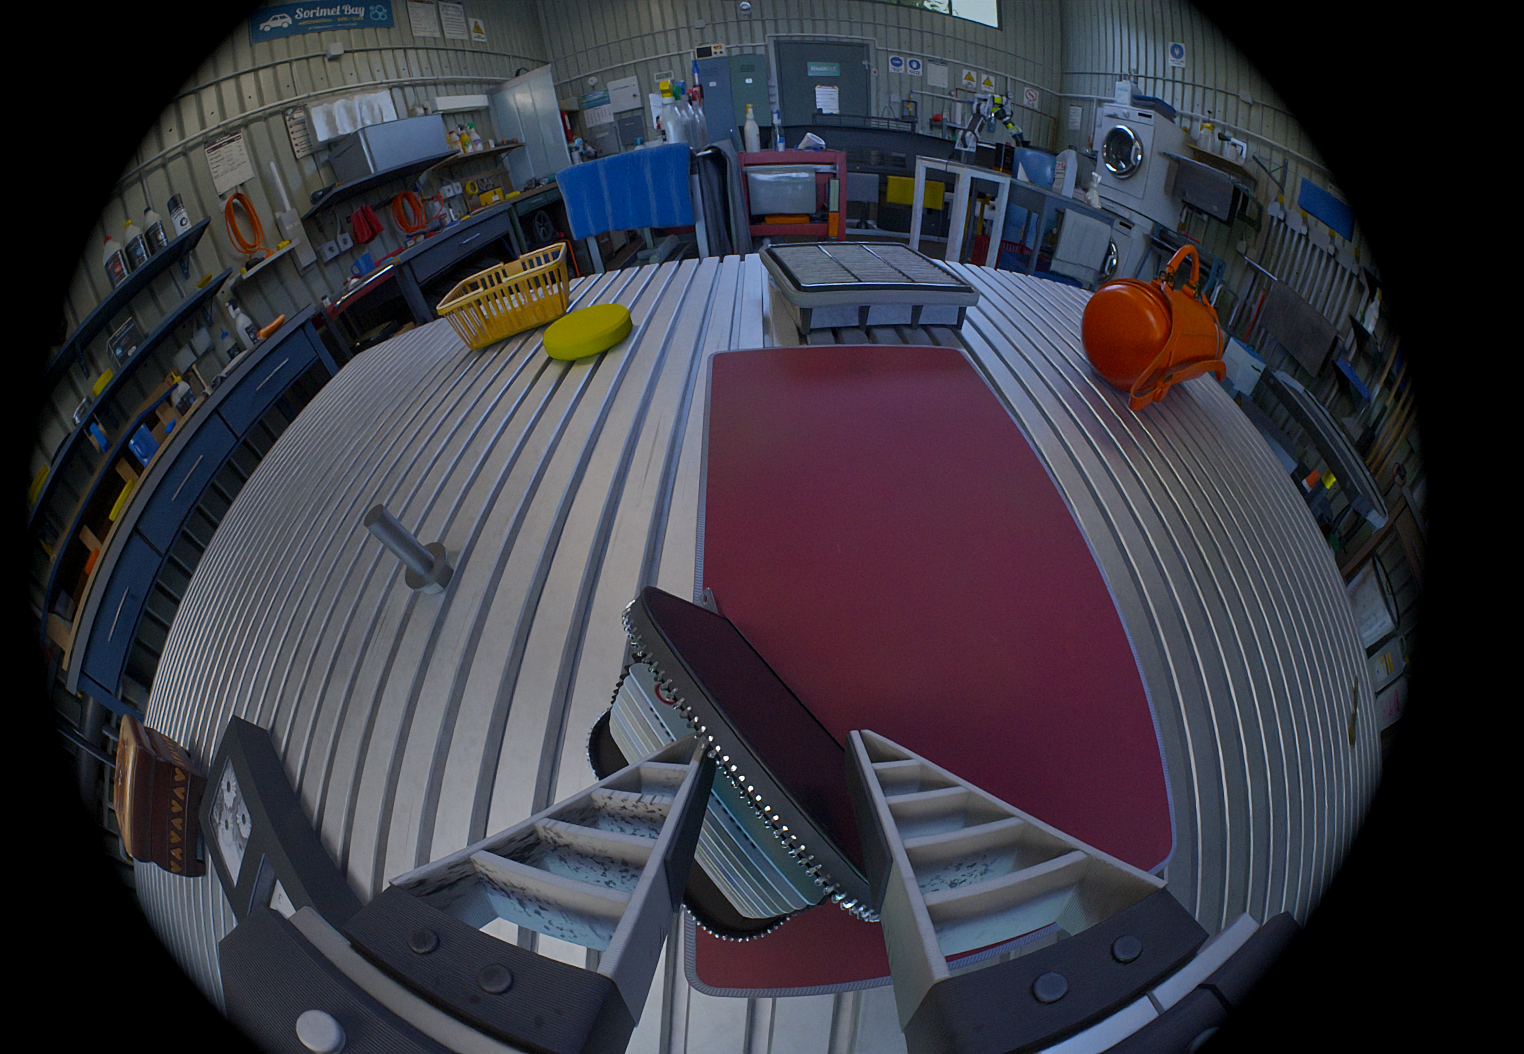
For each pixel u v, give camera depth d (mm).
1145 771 102
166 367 378
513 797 140
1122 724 120
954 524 202
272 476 376
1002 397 283
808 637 175
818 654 169
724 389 297
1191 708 111
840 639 172
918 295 307
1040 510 200
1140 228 1311
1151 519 187
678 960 103
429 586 200
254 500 348
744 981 88
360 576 228
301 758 140
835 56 1962
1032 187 1062
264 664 182
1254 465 198
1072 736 125
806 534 209
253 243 592
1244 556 148
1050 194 985
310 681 175
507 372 380
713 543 211
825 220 1527
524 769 149
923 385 282
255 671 177
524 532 235
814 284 311
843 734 147
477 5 857
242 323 627
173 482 357
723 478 239
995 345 328
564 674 181
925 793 59
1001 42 1318
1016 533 193
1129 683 130
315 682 175
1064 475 219
